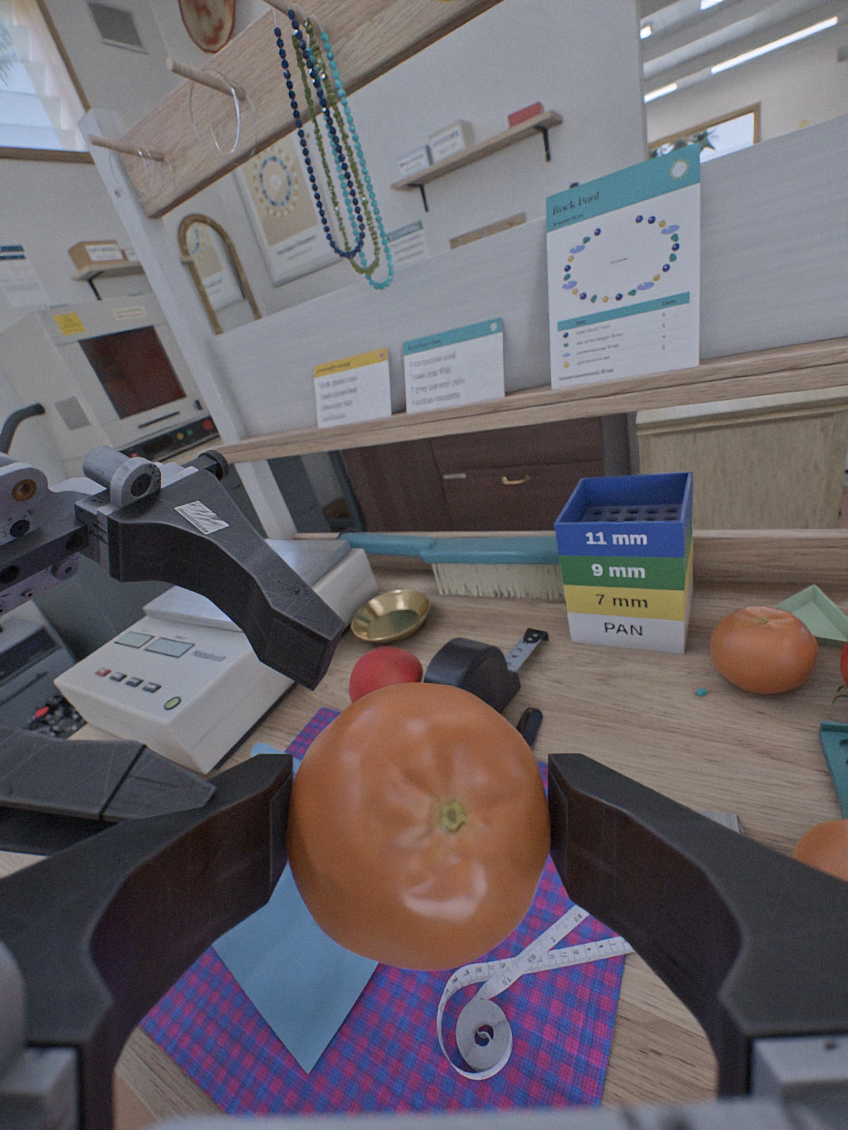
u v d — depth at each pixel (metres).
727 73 5.820
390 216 2.215
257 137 0.423
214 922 0.092
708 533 0.439
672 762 0.311
